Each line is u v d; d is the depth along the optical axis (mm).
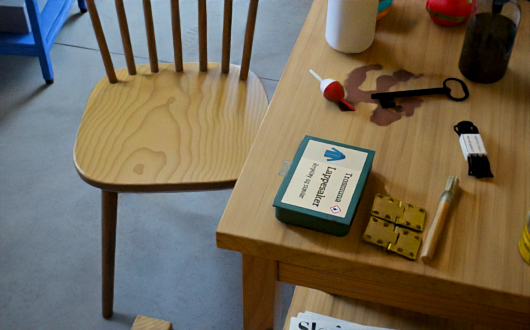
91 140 1600
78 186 2130
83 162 1551
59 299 1847
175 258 1946
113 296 1783
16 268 1915
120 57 2585
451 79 1085
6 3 2359
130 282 1888
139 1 2848
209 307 1836
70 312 1820
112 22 2742
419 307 924
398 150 984
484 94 1073
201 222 2038
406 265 845
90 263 1930
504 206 914
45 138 2276
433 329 1412
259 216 896
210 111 1676
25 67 2535
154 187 1513
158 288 1875
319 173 909
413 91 1061
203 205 2084
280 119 1027
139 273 1909
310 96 1064
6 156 2216
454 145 993
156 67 1771
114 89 1729
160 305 1838
